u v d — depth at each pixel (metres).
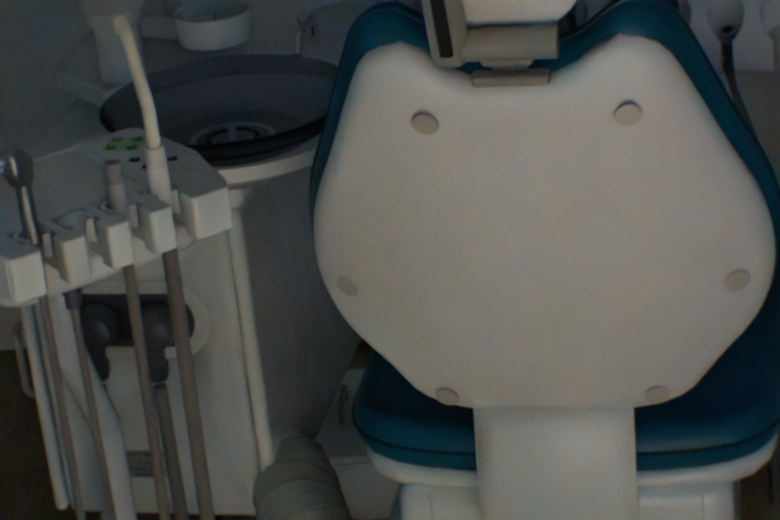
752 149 2.161
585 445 2.361
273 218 2.703
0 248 2.102
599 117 2.046
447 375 2.343
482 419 2.372
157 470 2.318
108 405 2.492
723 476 2.408
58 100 3.905
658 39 2.027
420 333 2.300
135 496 2.760
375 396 2.506
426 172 2.119
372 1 2.932
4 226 2.155
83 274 2.124
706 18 2.749
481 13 2.009
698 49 2.074
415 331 2.301
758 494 3.388
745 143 2.148
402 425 2.450
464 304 2.238
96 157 2.308
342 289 2.298
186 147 2.309
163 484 2.329
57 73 2.783
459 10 1.972
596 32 2.033
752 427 2.389
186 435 2.705
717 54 2.767
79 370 2.342
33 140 3.941
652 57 2.018
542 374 2.307
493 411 2.367
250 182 2.492
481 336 2.271
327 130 2.194
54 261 2.153
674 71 2.037
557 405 2.352
